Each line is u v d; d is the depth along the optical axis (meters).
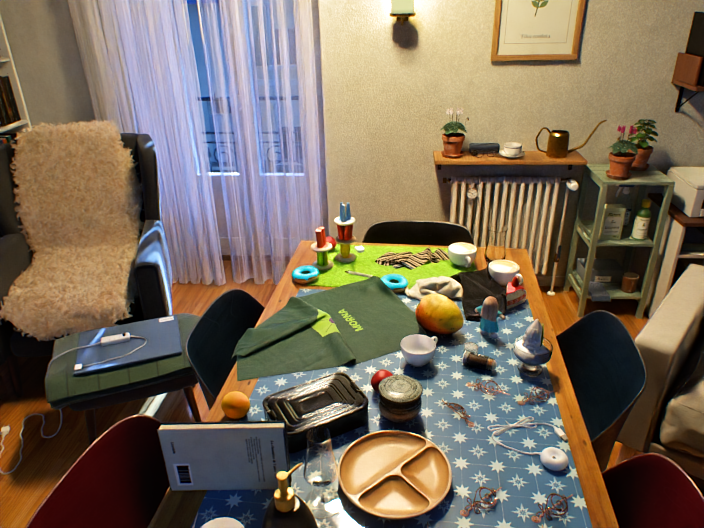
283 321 1.763
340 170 3.277
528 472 1.202
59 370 2.159
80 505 1.205
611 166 2.846
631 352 1.561
